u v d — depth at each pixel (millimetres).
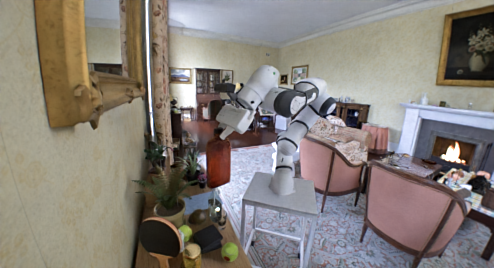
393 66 3947
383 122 4259
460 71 2810
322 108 871
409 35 3564
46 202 223
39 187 212
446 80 3016
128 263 571
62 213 257
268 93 636
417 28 3405
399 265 1276
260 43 7767
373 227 1373
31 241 185
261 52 7909
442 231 994
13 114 178
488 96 2520
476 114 2505
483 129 2569
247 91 578
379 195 1279
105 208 442
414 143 3508
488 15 2373
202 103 6718
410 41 3561
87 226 333
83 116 261
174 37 6288
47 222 219
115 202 527
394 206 1168
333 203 2128
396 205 1153
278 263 1344
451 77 2946
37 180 210
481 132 2594
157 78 1217
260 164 3218
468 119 2676
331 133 3779
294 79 7343
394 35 3851
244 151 3845
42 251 200
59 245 237
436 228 1002
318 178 1902
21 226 174
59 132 271
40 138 223
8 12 168
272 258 1389
